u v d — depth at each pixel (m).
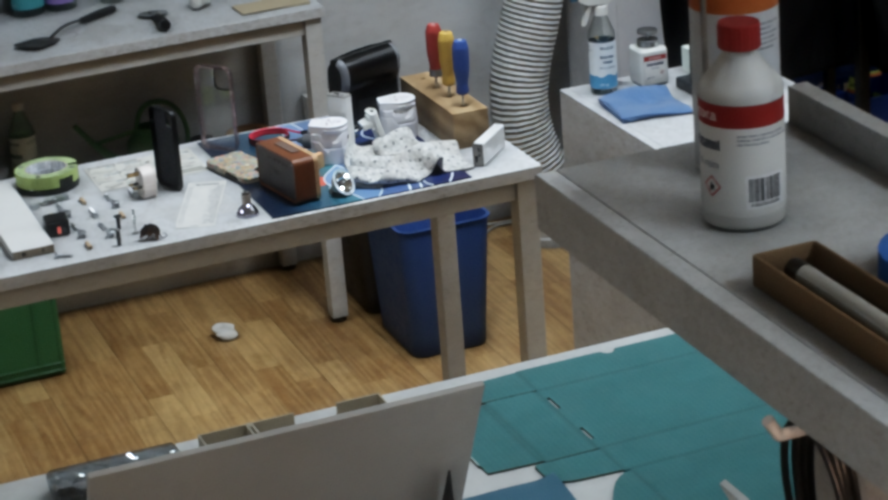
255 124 5.786
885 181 1.712
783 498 2.848
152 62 5.266
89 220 4.160
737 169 1.620
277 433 2.465
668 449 2.996
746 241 1.623
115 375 5.456
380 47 4.517
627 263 1.650
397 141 4.337
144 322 5.739
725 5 1.689
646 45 4.733
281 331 5.623
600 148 4.647
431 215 4.220
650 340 3.315
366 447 2.543
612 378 3.208
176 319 5.741
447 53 4.388
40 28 5.380
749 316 1.504
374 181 4.178
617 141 4.561
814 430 1.430
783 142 1.630
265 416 5.189
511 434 3.073
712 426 3.047
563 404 3.144
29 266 3.973
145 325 5.721
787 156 1.777
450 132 4.363
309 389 5.304
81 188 4.323
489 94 5.909
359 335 5.566
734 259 1.595
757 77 1.605
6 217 4.162
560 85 6.159
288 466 2.515
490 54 6.055
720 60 1.616
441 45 4.385
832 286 1.489
